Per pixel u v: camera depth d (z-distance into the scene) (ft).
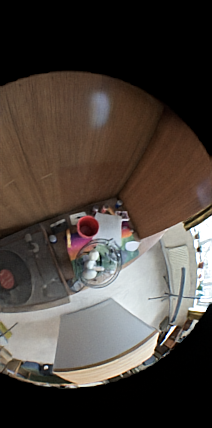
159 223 1.048
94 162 0.870
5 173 0.598
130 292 3.246
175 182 0.517
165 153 0.424
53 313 3.022
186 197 0.425
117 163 0.949
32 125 0.320
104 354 0.520
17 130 0.309
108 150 0.724
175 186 0.544
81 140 0.568
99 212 1.840
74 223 1.729
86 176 1.067
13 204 1.009
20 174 0.695
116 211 1.787
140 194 1.262
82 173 0.996
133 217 1.665
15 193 0.874
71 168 0.873
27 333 2.414
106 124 0.404
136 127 0.368
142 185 1.131
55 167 0.792
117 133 0.498
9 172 0.613
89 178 1.121
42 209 1.396
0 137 0.289
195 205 0.308
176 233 2.659
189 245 1.760
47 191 1.081
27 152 0.525
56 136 0.478
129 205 1.658
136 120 0.274
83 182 1.164
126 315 1.650
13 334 2.216
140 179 1.111
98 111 0.272
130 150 0.729
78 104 0.212
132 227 1.741
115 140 0.590
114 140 0.590
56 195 1.224
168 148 0.327
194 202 0.313
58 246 1.625
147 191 1.085
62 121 0.355
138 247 1.601
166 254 3.516
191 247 1.611
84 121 0.377
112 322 1.642
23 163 0.605
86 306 3.151
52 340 2.341
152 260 3.700
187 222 1.687
